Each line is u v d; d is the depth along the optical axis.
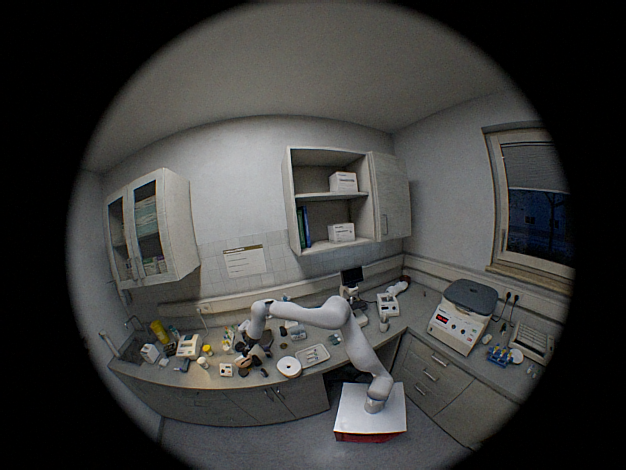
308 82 0.556
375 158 0.834
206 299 0.892
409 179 1.248
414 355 0.778
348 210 1.202
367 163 0.863
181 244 0.634
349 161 0.986
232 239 0.931
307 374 0.604
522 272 0.383
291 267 1.117
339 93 0.679
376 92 0.635
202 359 0.552
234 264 0.960
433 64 0.236
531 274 0.308
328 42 0.250
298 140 0.967
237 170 0.863
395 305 0.990
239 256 0.965
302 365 0.664
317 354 0.734
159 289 0.732
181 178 0.621
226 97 0.510
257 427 0.618
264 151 0.901
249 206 0.943
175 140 0.602
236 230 0.938
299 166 1.003
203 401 0.424
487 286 0.575
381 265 1.366
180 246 0.621
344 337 0.463
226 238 0.920
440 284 1.098
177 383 0.360
